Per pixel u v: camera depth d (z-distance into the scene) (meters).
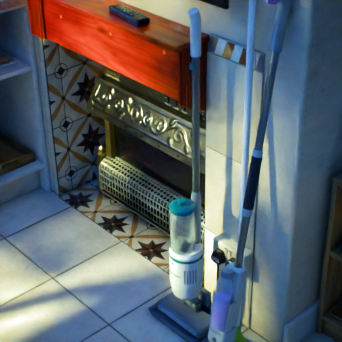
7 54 3.218
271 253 2.419
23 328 2.678
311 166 2.236
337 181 2.292
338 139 2.283
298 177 2.211
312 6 1.936
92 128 3.381
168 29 2.296
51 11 2.823
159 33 2.268
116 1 2.523
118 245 3.085
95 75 3.272
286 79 2.089
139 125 2.938
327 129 2.217
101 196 3.391
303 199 2.278
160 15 2.401
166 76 2.439
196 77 2.206
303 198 2.276
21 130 3.408
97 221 3.225
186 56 2.300
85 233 3.159
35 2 2.855
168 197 3.039
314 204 2.336
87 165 3.449
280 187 2.271
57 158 3.308
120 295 2.821
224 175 2.443
